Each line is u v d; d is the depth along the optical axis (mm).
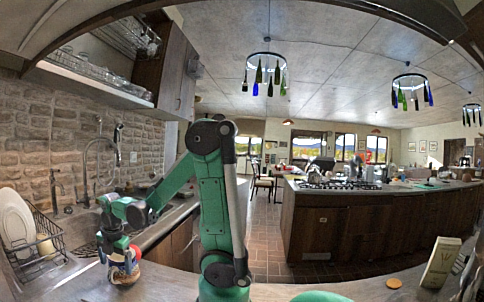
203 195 266
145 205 302
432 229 1565
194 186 1711
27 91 406
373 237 1666
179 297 371
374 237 1664
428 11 84
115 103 1010
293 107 6401
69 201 725
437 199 1573
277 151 8767
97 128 963
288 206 2129
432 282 266
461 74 1607
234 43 2522
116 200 309
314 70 3204
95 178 955
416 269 396
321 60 2773
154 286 390
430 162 5464
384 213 1660
